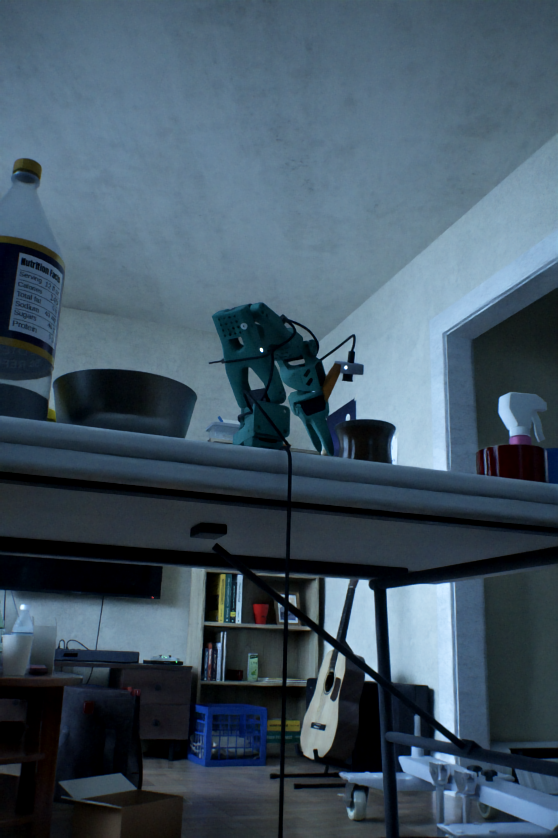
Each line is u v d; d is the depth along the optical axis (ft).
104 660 13.559
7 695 7.310
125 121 10.633
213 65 9.570
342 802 10.016
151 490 2.689
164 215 12.890
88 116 10.553
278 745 14.552
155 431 2.794
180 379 16.900
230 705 14.343
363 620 14.032
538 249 10.535
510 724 11.540
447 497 2.882
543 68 9.431
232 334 3.468
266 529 3.865
